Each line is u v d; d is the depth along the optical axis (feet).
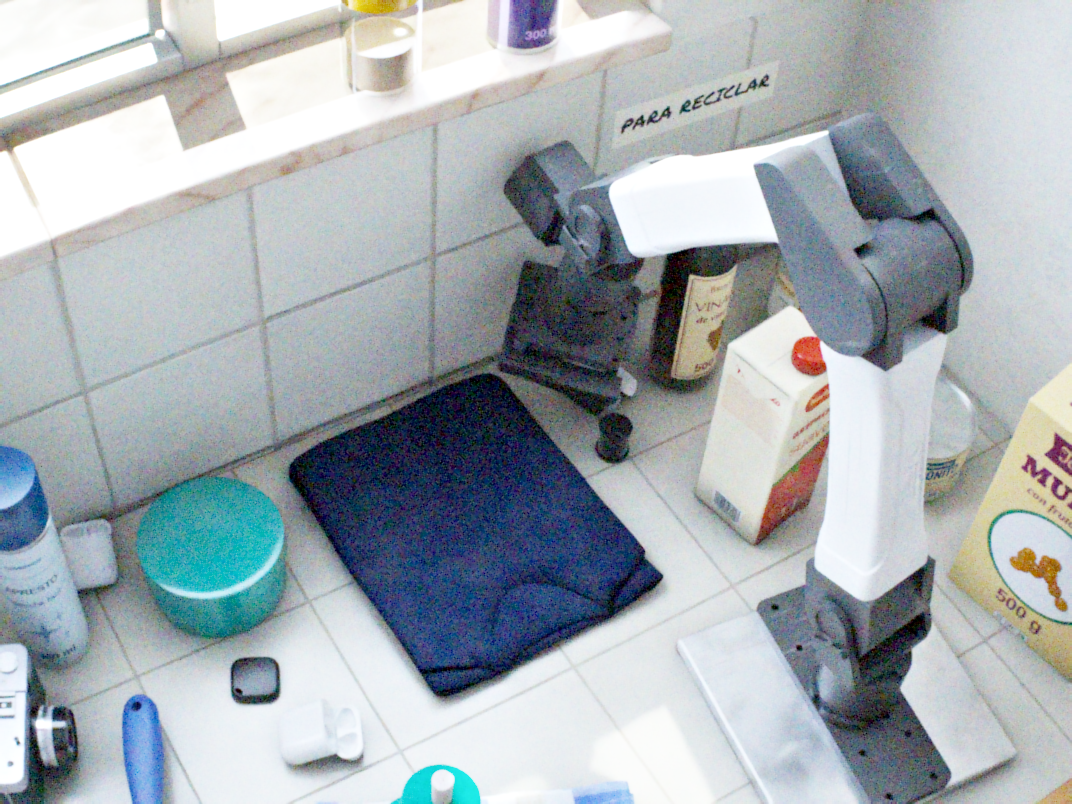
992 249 4.019
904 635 3.388
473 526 3.851
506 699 3.564
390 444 4.000
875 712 3.428
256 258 3.497
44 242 3.021
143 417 3.659
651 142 4.004
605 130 3.866
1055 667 3.687
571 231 3.438
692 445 4.128
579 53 3.545
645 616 3.748
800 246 2.732
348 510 3.818
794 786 3.393
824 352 2.883
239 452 3.968
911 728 3.473
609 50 3.575
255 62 3.457
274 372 3.821
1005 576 3.683
